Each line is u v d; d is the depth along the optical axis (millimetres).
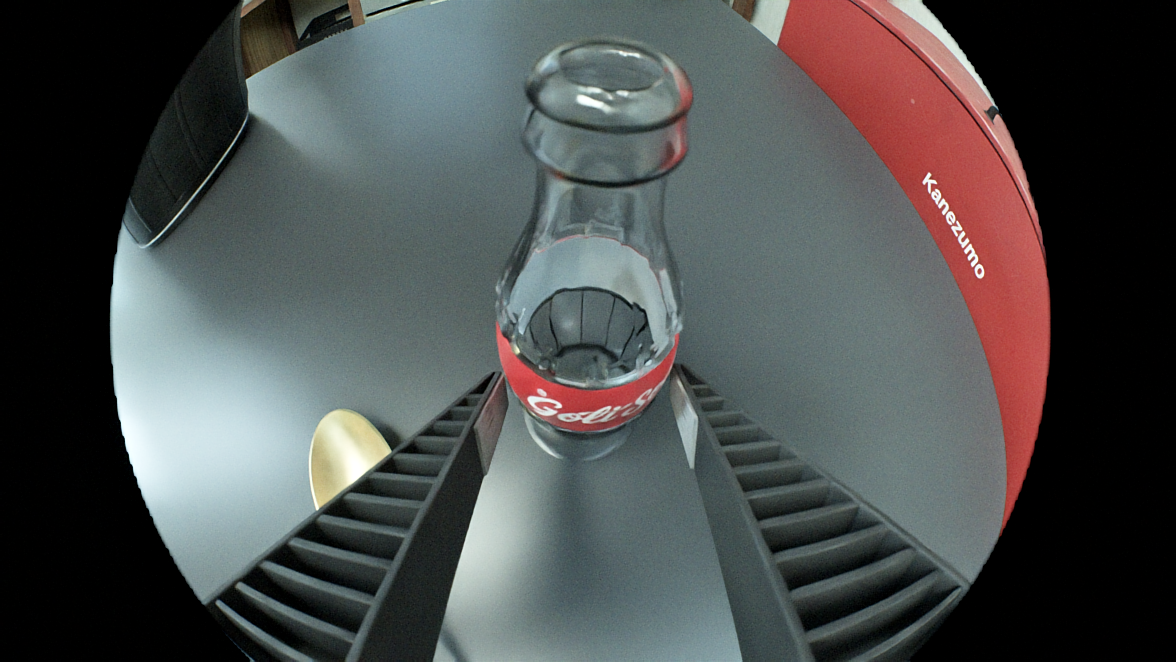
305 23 1239
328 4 1211
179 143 202
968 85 236
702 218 262
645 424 205
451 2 432
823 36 378
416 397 207
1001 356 246
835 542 51
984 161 216
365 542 63
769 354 222
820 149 305
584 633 159
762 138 304
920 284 248
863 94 362
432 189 269
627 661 152
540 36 370
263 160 295
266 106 342
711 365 219
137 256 255
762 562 52
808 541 61
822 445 199
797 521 59
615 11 407
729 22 416
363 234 252
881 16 259
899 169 352
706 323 229
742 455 83
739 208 267
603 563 175
